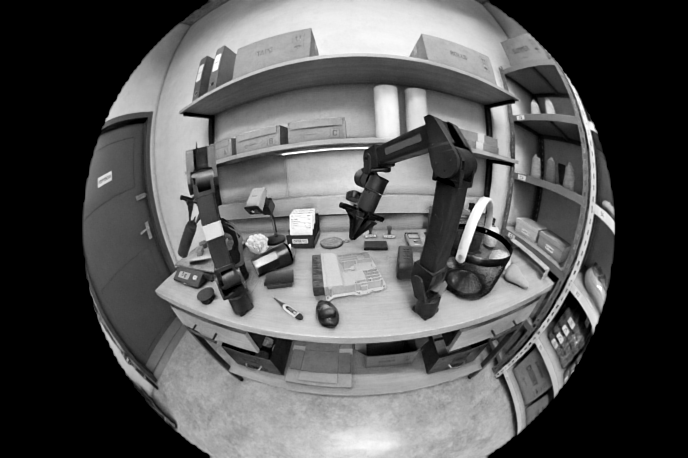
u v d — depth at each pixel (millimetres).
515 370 474
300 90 686
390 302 459
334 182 870
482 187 840
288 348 911
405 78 570
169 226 994
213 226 350
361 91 689
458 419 426
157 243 927
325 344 945
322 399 740
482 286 452
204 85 444
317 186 879
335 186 877
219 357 648
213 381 661
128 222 564
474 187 844
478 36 384
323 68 494
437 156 260
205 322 417
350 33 532
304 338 368
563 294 307
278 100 704
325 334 368
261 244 729
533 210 862
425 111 570
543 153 632
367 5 402
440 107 693
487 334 409
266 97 692
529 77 312
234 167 836
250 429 400
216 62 374
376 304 457
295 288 527
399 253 578
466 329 390
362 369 806
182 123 688
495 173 799
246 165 834
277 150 591
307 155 820
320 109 730
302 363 807
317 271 545
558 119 225
